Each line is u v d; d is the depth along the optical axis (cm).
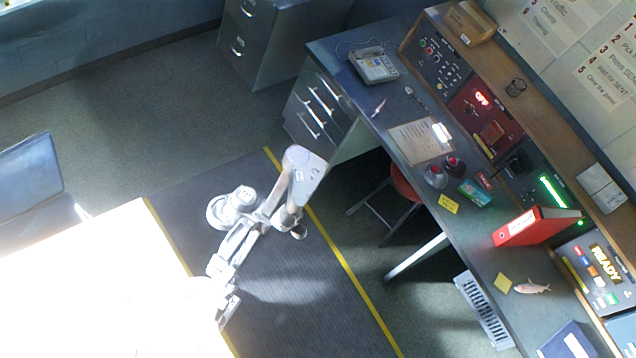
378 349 267.0
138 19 294.2
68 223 236.9
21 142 203.0
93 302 197.4
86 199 292.9
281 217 143.6
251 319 272.1
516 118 187.9
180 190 294.3
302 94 264.6
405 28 239.7
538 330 191.4
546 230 186.4
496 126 198.2
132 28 299.4
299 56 298.7
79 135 305.9
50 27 269.7
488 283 197.5
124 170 298.5
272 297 275.6
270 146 303.7
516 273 198.9
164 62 323.1
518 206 207.1
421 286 277.6
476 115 207.5
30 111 311.6
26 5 235.0
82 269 201.3
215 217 176.4
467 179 203.5
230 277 169.2
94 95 314.9
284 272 279.7
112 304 197.2
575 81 175.4
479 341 268.0
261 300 275.1
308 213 290.3
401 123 220.6
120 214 208.1
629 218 172.9
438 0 215.8
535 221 177.0
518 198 206.2
